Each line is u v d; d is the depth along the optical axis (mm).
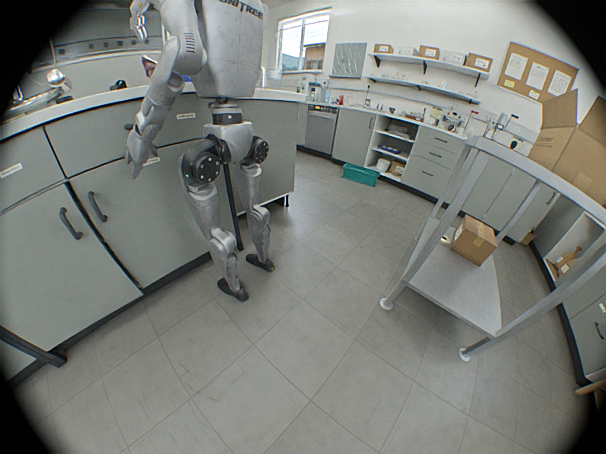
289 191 1484
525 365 621
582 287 693
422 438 456
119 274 537
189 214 726
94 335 555
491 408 496
